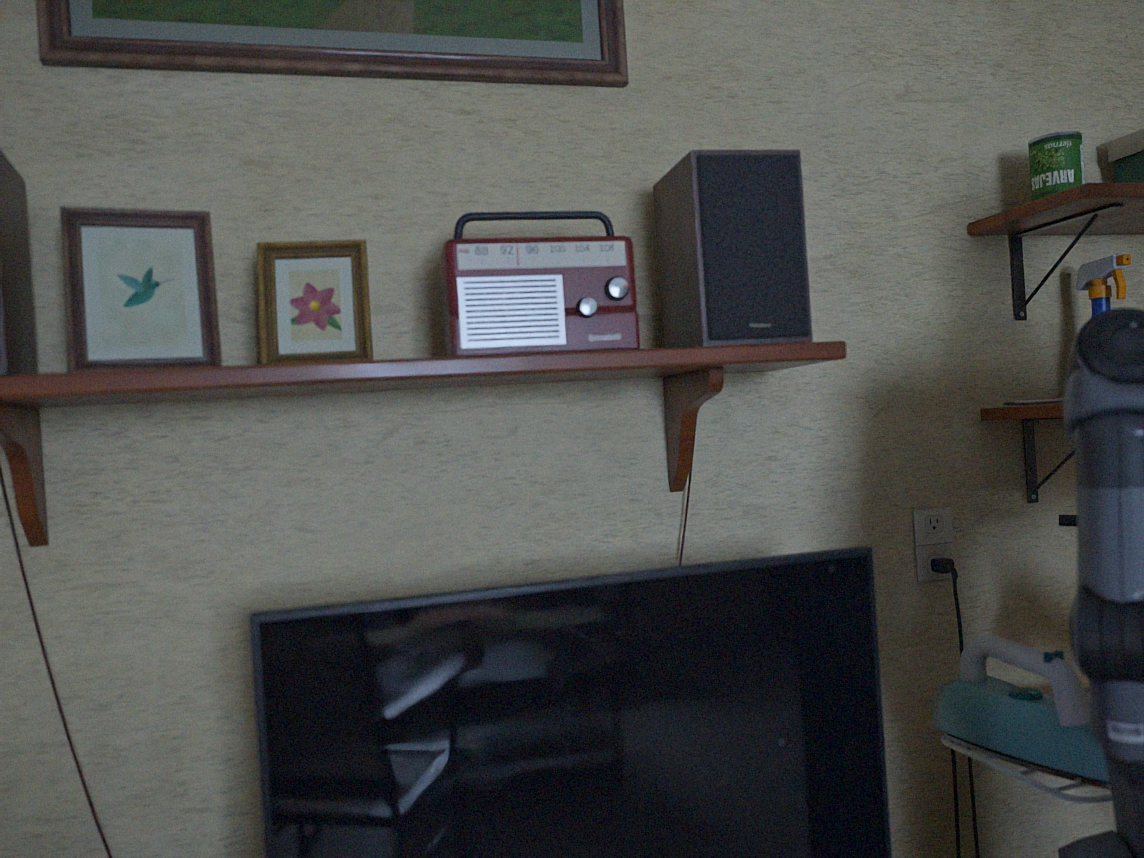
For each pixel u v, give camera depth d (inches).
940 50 60.85
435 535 51.68
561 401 53.71
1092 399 38.86
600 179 54.53
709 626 44.04
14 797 46.00
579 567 53.84
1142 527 36.83
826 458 58.19
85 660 46.93
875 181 59.42
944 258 60.70
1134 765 37.99
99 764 47.03
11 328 40.40
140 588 47.65
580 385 54.02
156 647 47.81
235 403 49.00
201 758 48.30
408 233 51.53
